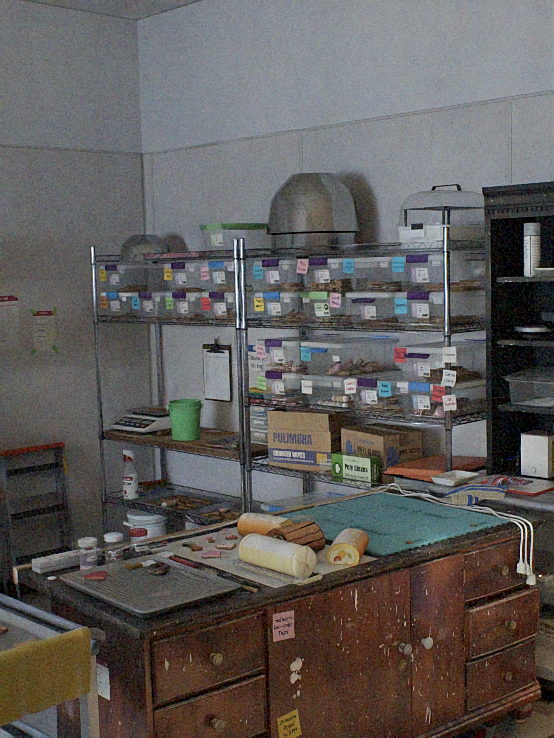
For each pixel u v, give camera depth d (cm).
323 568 312.1
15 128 562.7
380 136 491.6
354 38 497.6
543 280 399.8
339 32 503.9
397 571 322.9
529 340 408.2
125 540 627.4
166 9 589.0
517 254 427.4
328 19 508.2
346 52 501.9
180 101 592.3
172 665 273.5
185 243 600.1
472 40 450.9
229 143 566.3
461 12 453.7
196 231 592.3
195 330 600.6
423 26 468.6
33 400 578.9
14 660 235.7
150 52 607.5
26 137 567.5
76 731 302.7
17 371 571.1
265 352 495.7
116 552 320.5
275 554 303.7
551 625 405.6
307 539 325.1
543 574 394.2
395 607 322.7
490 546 351.0
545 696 426.1
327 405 466.3
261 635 291.9
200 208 588.1
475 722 349.9
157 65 604.0
